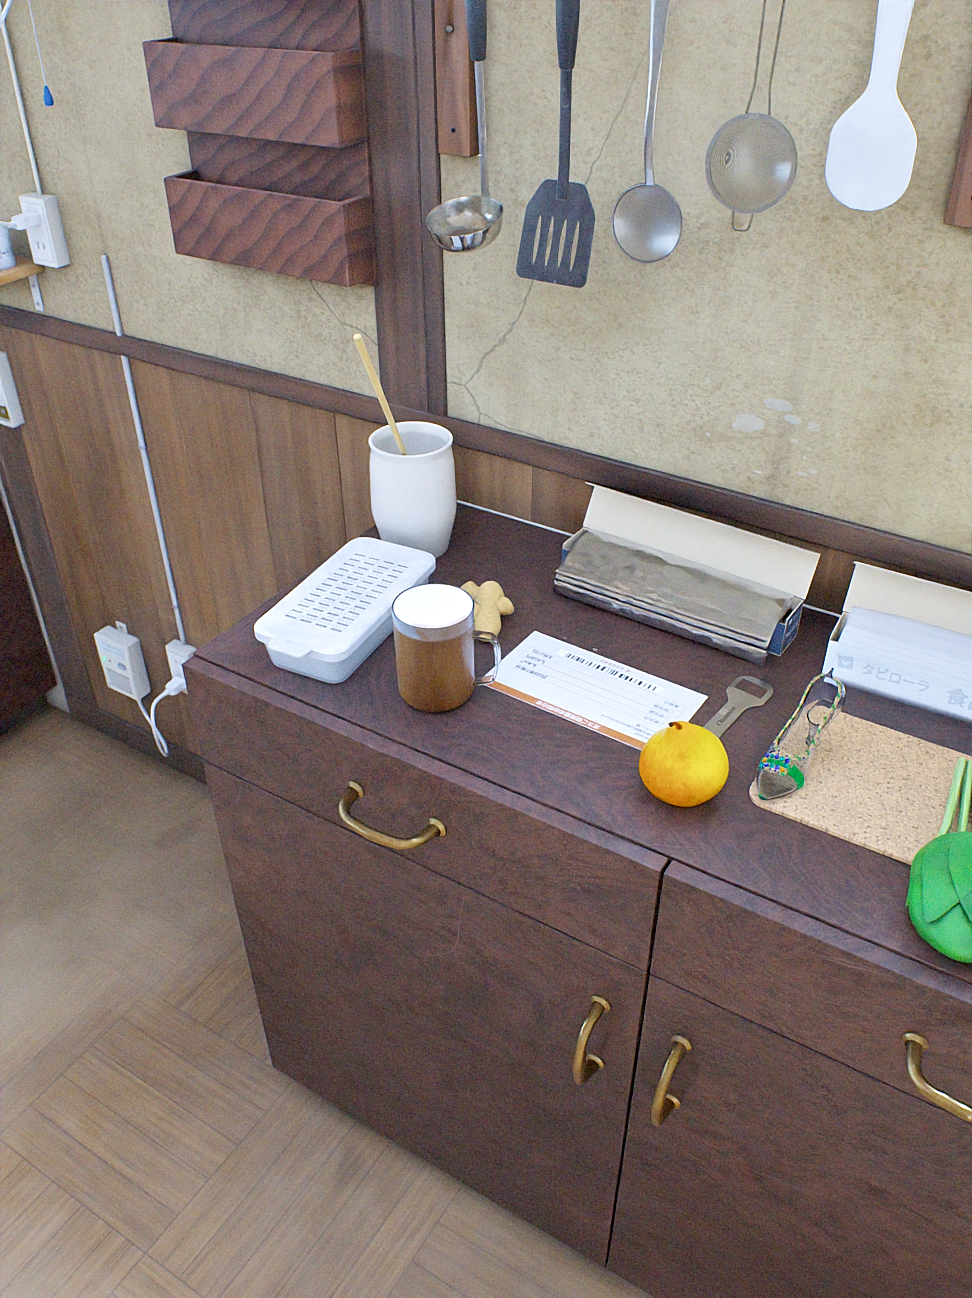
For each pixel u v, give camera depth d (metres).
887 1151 0.940
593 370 1.230
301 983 1.395
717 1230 1.164
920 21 0.882
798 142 0.985
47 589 2.153
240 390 1.560
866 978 0.844
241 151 1.319
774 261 1.055
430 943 1.169
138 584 1.971
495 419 1.341
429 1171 1.545
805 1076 0.946
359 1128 1.600
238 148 1.319
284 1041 1.525
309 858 1.214
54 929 1.902
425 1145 1.454
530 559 1.318
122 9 1.317
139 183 1.455
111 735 2.325
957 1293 0.993
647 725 1.060
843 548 1.168
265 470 1.621
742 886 0.894
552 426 1.300
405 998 1.264
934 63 0.893
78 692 2.310
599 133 1.082
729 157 0.973
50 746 2.306
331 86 1.146
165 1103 1.630
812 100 0.960
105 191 1.498
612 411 1.245
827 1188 1.016
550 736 1.049
